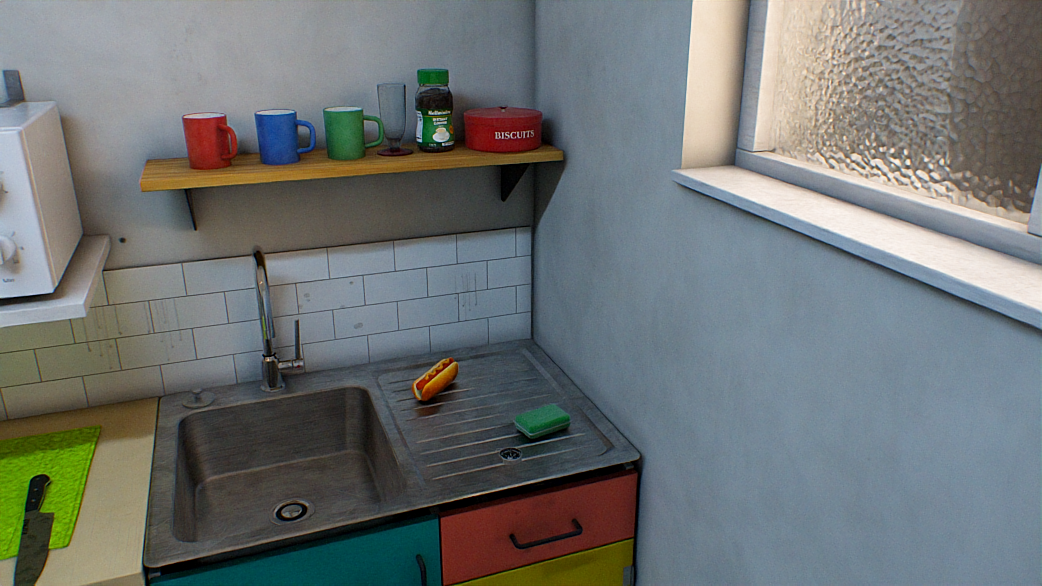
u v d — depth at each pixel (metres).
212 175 1.453
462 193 1.856
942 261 0.847
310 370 1.855
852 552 1.020
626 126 1.444
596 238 1.623
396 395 1.763
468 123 1.684
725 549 1.307
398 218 1.820
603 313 1.637
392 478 1.561
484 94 1.798
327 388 1.780
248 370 1.801
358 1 1.637
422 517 1.418
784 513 1.145
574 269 1.749
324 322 1.829
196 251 1.682
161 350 1.716
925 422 0.882
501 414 1.683
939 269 0.822
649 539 1.568
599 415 1.666
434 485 1.442
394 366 1.884
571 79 1.641
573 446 1.567
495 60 1.781
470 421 1.657
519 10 1.764
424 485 1.436
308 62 1.640
